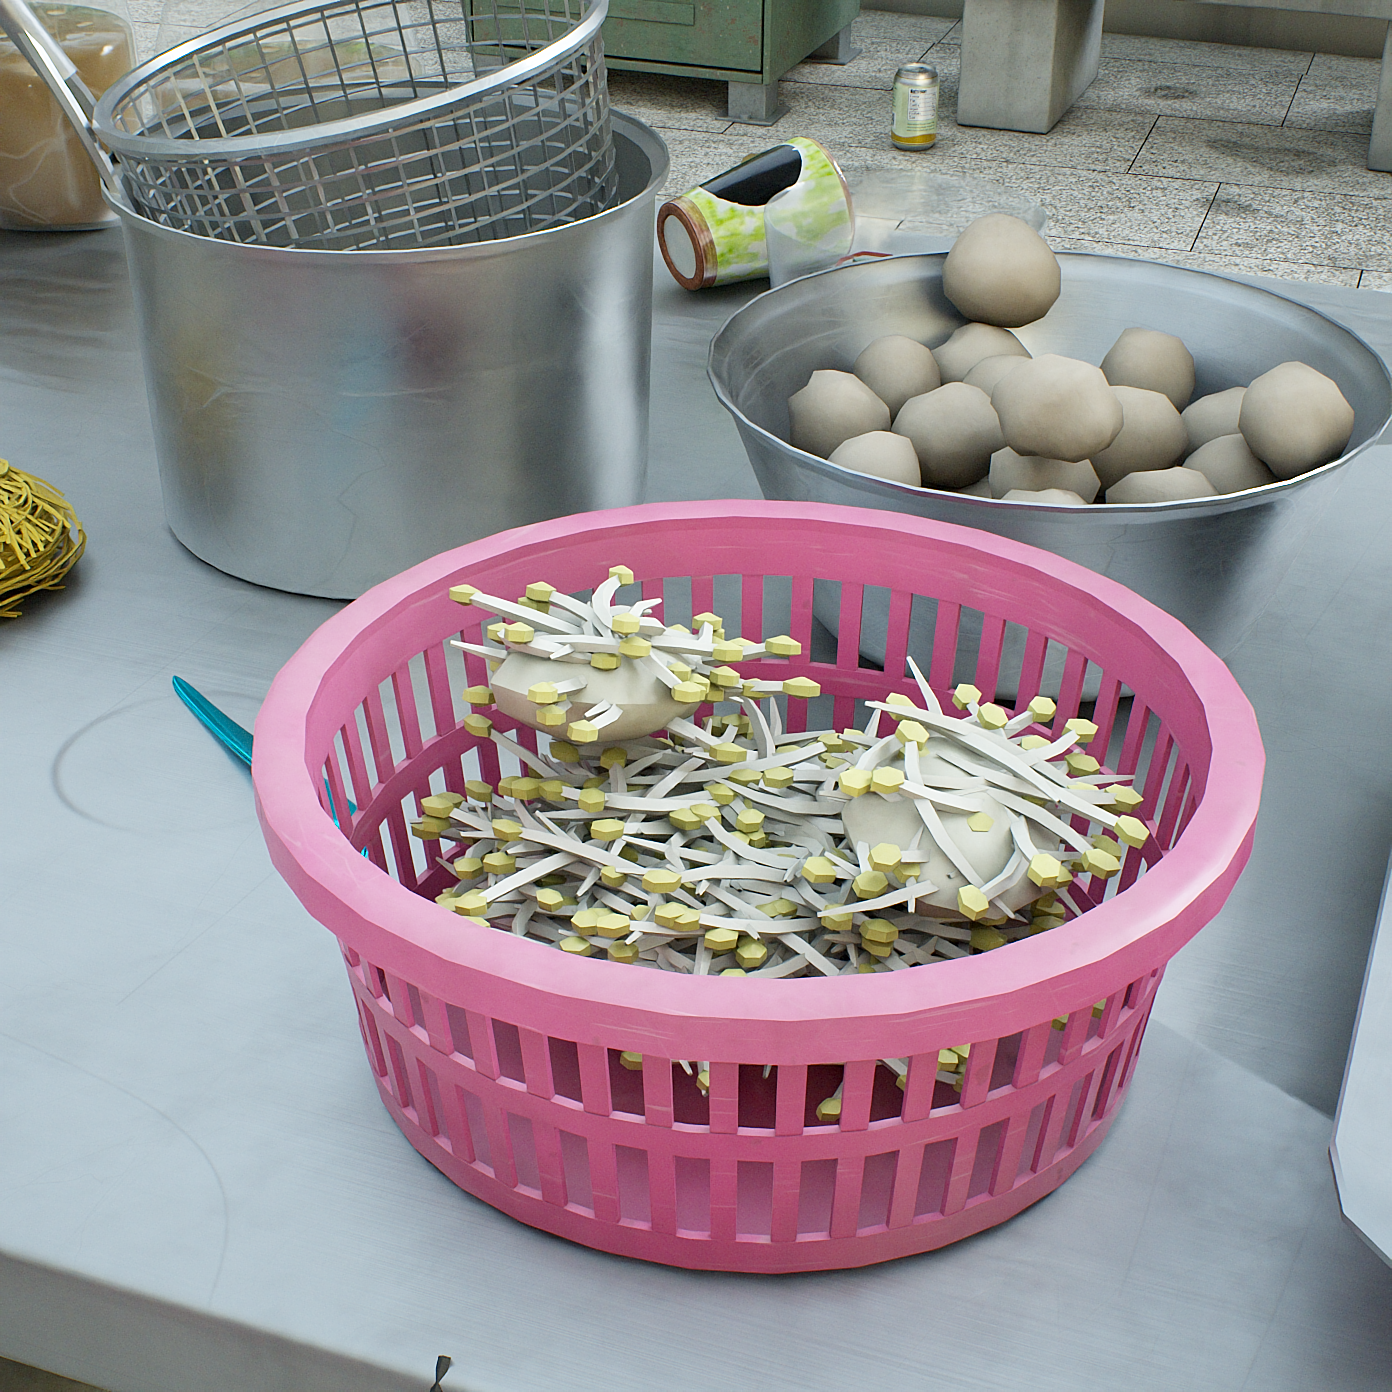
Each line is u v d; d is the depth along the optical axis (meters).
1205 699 0.465
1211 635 0.590
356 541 0.646
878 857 0.428
